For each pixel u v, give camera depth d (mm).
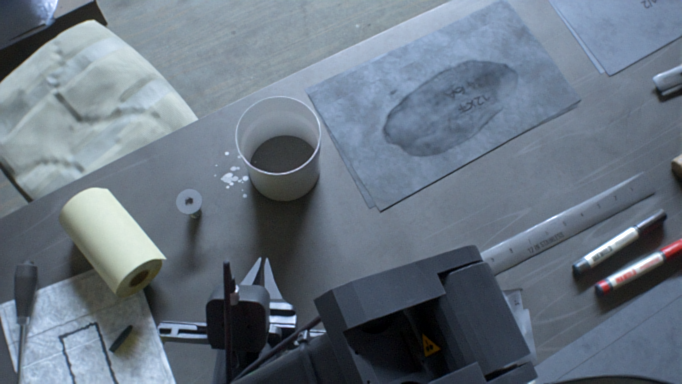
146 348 769
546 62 890
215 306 523
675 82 873
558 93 875
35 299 787
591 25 910
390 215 824
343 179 839
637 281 795
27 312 767
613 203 826
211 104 1890
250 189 835
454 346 372
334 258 806
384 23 1974
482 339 370
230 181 838
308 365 362
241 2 1999
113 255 739
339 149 851
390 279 361
